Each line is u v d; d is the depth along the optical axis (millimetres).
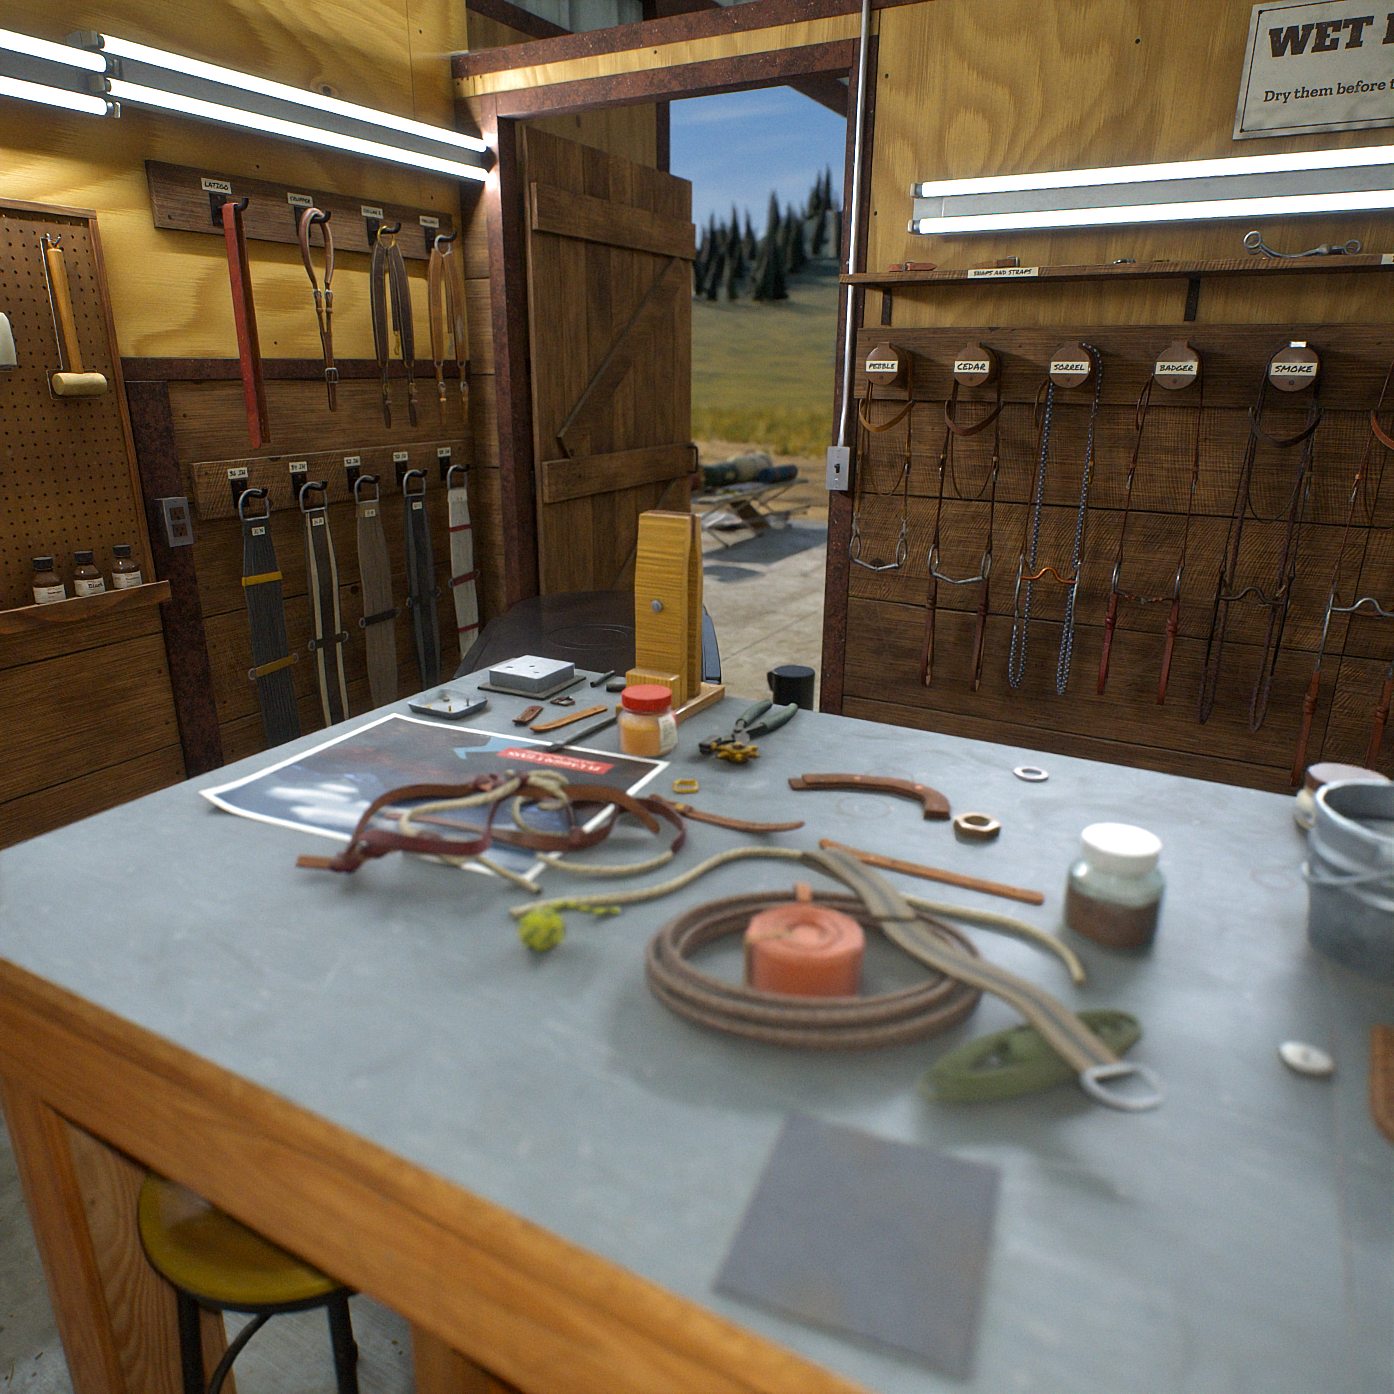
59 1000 874
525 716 1519
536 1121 715
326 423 2743
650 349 3777
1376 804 960
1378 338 2033
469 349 3171
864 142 2429
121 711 2365
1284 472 2193
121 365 2232
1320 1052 781
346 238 2680
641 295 3666
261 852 1103
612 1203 645
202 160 2323
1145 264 2062
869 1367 541
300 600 2761
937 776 1316
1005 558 2535
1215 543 2295
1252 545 2260
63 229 2058
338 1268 803
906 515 2629
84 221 2091
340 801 1228
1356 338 2050
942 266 2421
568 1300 667
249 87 2282
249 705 2671
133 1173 1252
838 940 856
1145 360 2245
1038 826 1175
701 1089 747
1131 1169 675
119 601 2199
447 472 3144
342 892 1021
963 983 876
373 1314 1627
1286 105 2012
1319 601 2226
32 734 2195
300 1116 731
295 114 2410
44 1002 892
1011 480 2477
